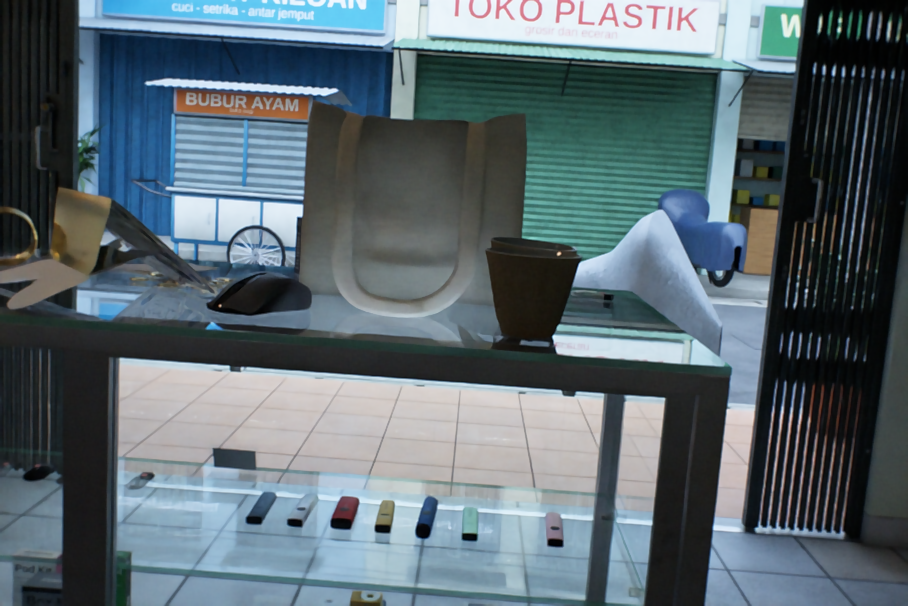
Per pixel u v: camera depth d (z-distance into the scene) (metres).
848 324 2.820
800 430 2.894
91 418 0.771
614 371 0.748
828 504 2.925
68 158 2.822
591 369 0.748
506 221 0.979
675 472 0.761
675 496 0.764
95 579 0.792
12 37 2.804
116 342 0.758
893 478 2.836
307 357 0.755
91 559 0.789
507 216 0.979
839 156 2.749
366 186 0.991
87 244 0.854
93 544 0.787
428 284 0.989
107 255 0.907
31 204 2.879
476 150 0.927
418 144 0.977
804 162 2.749
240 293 0.835
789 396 2.857
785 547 2.803
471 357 0.750
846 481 2.890
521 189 0.975
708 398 0.748
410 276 0.986
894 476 2.835
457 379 0.756
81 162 11.921
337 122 0.971
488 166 0.980
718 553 2.721
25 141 2.825
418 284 0.989
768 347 2.832
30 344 0.761
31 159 2.858
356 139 0.928
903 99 2.723
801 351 2.852
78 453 0.776
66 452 0.776
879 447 2.824
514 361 0.749
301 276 0.996
